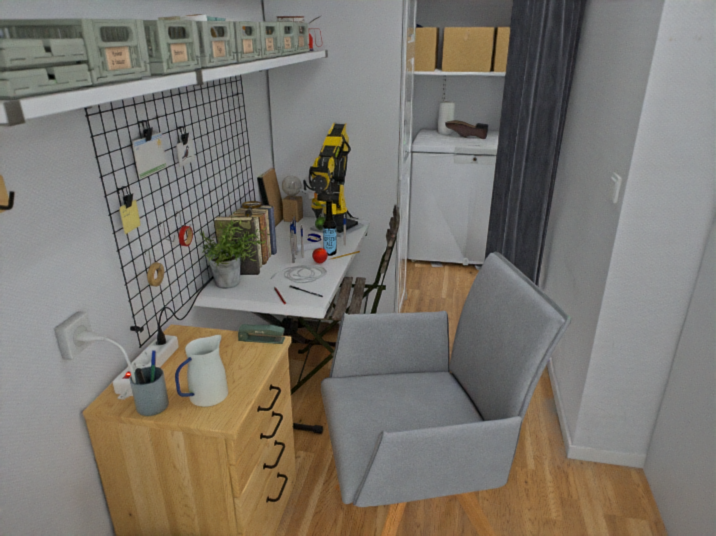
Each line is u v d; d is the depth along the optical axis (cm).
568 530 177.5
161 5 156.7
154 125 157.8
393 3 219.4
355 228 245.8
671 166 159.0
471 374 162.5
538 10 239.6
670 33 145.6
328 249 218.2
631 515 182.9
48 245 120.4
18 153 110.3
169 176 168.1
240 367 150.8
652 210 165.1
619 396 193.2
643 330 181.3
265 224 209.1
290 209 255.1
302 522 180.8
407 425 151.6
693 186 160.0
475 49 344.9
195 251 188.7
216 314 209.7
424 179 350.5
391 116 237.8
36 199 115.9
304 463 205.2
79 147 127.7
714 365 154.1
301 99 242.6
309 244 223.9
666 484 180.1
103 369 143.1
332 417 156.4
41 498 124.2
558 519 181.5
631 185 163.4
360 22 224.7
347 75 234.4
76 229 128.8
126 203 143.7
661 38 146.5
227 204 211.9
